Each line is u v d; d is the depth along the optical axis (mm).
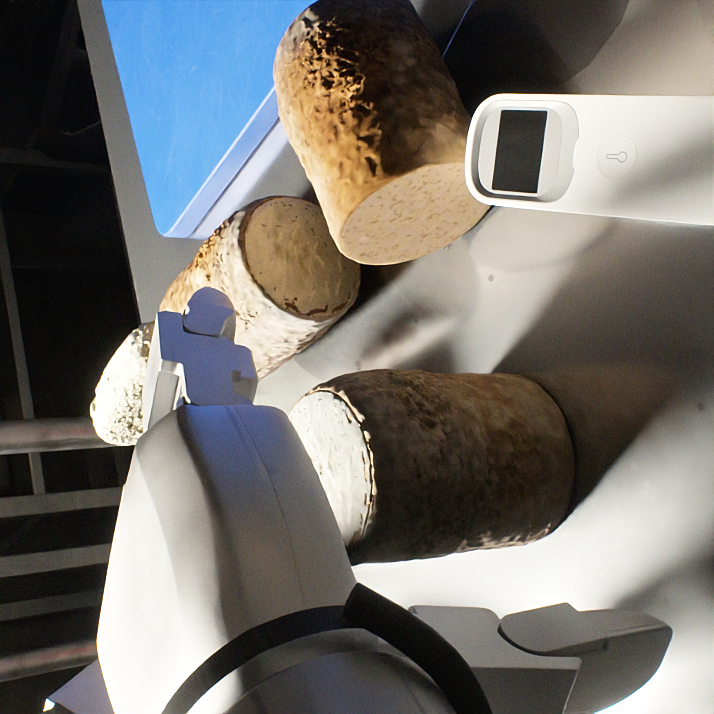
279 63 443
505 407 400
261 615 217
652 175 337
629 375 388
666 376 375
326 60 423
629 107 341
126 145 749
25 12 2973
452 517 379
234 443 248
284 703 197
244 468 241
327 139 420
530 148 367
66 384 2826
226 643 215
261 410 265
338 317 502
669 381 374
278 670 210
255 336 501
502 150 375
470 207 438
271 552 226
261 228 489
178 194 651
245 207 497
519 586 436
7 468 2288
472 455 380
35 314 2950
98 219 2631
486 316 449
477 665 244
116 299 2551
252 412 262
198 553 227
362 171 406
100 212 2620
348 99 416
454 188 421
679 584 373
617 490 394
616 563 395
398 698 199
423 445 370
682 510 371
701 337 364
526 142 368
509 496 392
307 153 433
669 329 374
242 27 583
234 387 292
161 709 233
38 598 2597
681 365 370
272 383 593
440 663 211
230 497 232
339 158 415
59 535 2744
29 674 1290
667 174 334
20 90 3199
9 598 2623
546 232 421
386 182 402
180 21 644
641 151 339
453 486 375
